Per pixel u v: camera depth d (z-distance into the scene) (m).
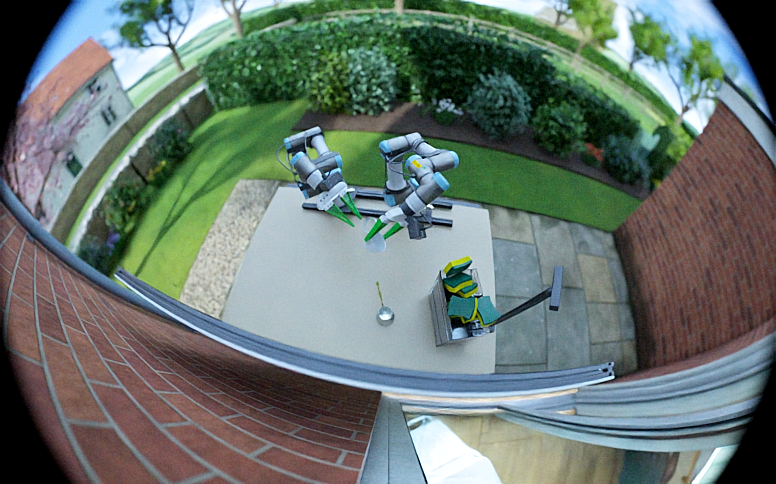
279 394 0.592
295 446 0.265
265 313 0.940
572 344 1.561
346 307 0.972
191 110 3.337
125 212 1.869
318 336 0.902
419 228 0.708
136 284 0.340
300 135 0.880
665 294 1.179
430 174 0.684
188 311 0.321
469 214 1.240
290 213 1.232
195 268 1.899
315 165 0.753
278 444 0.251
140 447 0.064
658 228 1.373
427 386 0.286
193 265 1.916
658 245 1.366
